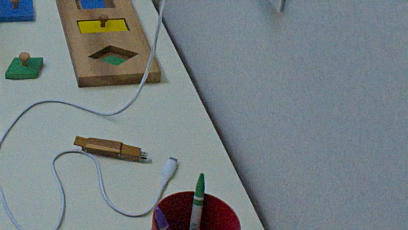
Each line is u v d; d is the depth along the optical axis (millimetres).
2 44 937
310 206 611
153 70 863
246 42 746
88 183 714
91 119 804
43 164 737
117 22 962
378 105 500
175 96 844
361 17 518
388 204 489
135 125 796
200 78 904
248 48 741
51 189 705
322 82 583
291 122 645
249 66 741
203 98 896
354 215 537
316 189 599
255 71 725
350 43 536
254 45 725
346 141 547
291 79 642
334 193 568
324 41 577
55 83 863
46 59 908
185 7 955
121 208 684
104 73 856
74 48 902
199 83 909
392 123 483
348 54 539
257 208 732
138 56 889
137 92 755
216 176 725
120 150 741
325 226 584
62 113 812
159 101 835
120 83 861
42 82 864
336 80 560
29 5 1011
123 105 827
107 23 960
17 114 809
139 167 736
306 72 611
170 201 606
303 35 614
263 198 715
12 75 866
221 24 819
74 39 921
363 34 517
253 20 725
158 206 593
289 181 653
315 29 592
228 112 808
